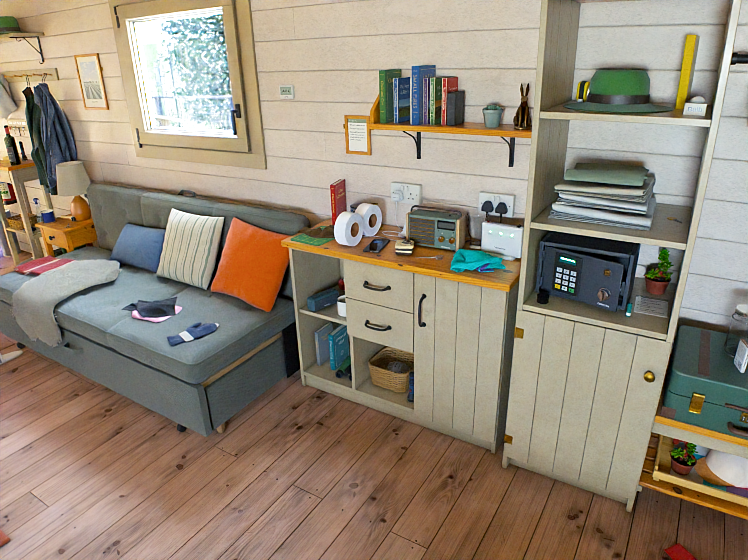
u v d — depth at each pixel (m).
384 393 2.489
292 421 2.455
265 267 2.556
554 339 1.812
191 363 2.166
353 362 2.464
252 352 2.468
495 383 2.060
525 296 1.844
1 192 4.398
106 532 1.882
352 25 2.282
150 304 2.544
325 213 2.737
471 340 2.049
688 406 1.633
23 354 3.079
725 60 1.287
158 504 2.005
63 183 3.507
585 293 1.780
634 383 1.713
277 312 2.572
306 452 2.260
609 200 1.643
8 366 2.957
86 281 2.823
